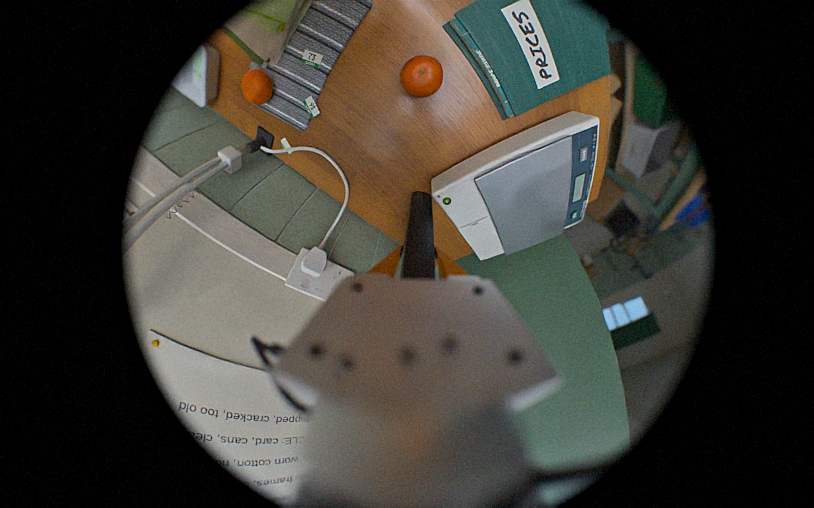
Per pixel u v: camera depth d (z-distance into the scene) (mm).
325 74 91
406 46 77
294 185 216
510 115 130
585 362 129
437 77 95
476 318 55
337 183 247
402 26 55
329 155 198
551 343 203
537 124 136
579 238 1583
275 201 178
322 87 106
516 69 77
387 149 199
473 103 134
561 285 248
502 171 151
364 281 81
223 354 55
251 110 93
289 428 60
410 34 64
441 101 137
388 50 80
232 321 82
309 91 104
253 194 144
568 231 1486
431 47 78
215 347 51
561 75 61
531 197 175
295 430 63
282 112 116
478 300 66
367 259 314
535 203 183
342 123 157
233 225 111
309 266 181
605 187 729
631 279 1177
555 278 267
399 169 230
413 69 87
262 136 133
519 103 112
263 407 57
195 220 62
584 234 1492
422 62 81
